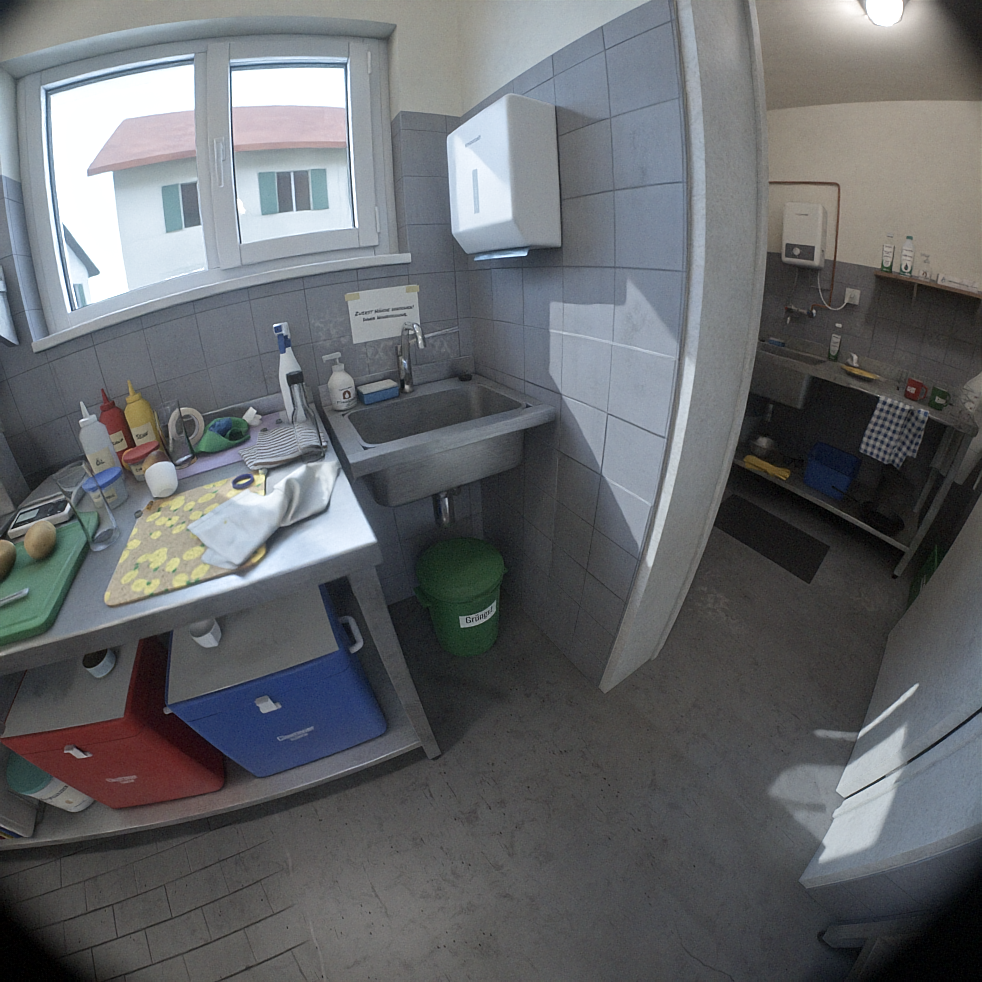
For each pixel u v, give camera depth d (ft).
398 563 4.612
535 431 3.380
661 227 1.673
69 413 2.092
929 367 3.626
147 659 1.864
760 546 5.123
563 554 3.498
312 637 2.125
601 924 1.440
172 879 1.422
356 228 3.045
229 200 2.355
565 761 2.828
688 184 1.442
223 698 1.685
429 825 2.324
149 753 1.494
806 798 1.852
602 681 3.439
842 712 2.445
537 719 3.278
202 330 2.559
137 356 2.315
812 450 5.504
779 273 5.825
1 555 1.003
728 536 5.487
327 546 1.470
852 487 5.190
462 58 2.413
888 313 4.072
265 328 2.850
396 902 1.684
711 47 1.019
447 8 2.107
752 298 1.945
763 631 3.736
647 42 1.147
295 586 1.381
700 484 2.433
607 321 2.271
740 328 1.983
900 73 1.692
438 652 4.119
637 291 1.983
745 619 3.973
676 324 1.828
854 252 4.253
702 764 2.515
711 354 1.883
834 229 4.416
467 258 3.515
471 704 3.487
